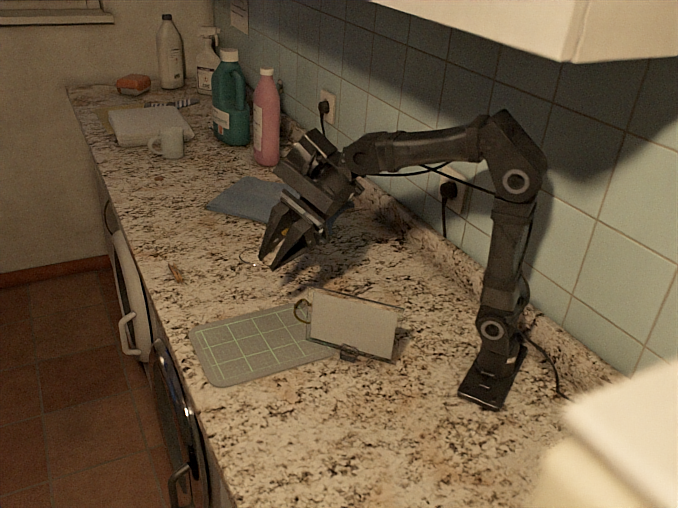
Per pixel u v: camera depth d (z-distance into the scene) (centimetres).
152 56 250.8
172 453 161.3
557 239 103.5
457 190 124.4
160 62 236.5
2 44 223.7
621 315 94.4
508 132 87.1
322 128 174.8
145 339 179.6
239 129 188.9
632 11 55.7
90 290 271.5
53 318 252.3
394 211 146.9
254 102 172.7
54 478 184.6
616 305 94.9
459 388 99.3
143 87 233.2
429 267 134.5
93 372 225.9
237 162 180.5
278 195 159.0
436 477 84.8
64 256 275.8
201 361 102.1
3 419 203.4
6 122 237.2
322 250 138.0
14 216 256.5
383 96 145.1
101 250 282.9
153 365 156.1
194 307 115.9
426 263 136.0
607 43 56.2
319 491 81.5
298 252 100.8
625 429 20.7
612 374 96.0
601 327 98.5
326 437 89.8
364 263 134.2
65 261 277.2
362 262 134.5
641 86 84.0
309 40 175.7
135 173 168.7
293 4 180.9
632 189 88.4
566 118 96.8
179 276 122.9
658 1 56.7
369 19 144.2
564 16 53.1
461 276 127.2
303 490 81.5
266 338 108.6
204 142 193.2
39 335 242.3
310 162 94.2
